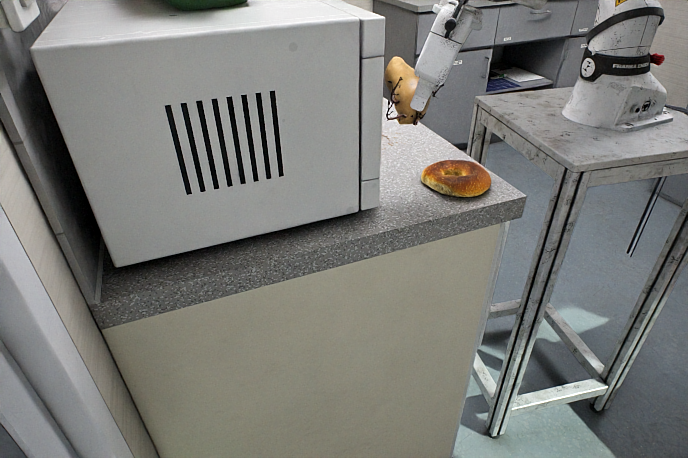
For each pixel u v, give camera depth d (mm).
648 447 1283
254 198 563
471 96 2669
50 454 430
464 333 831
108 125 456
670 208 2312
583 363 1390
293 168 561
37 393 402
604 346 1584
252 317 613
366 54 518
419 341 791
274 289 601
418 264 682
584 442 1298
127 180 492
